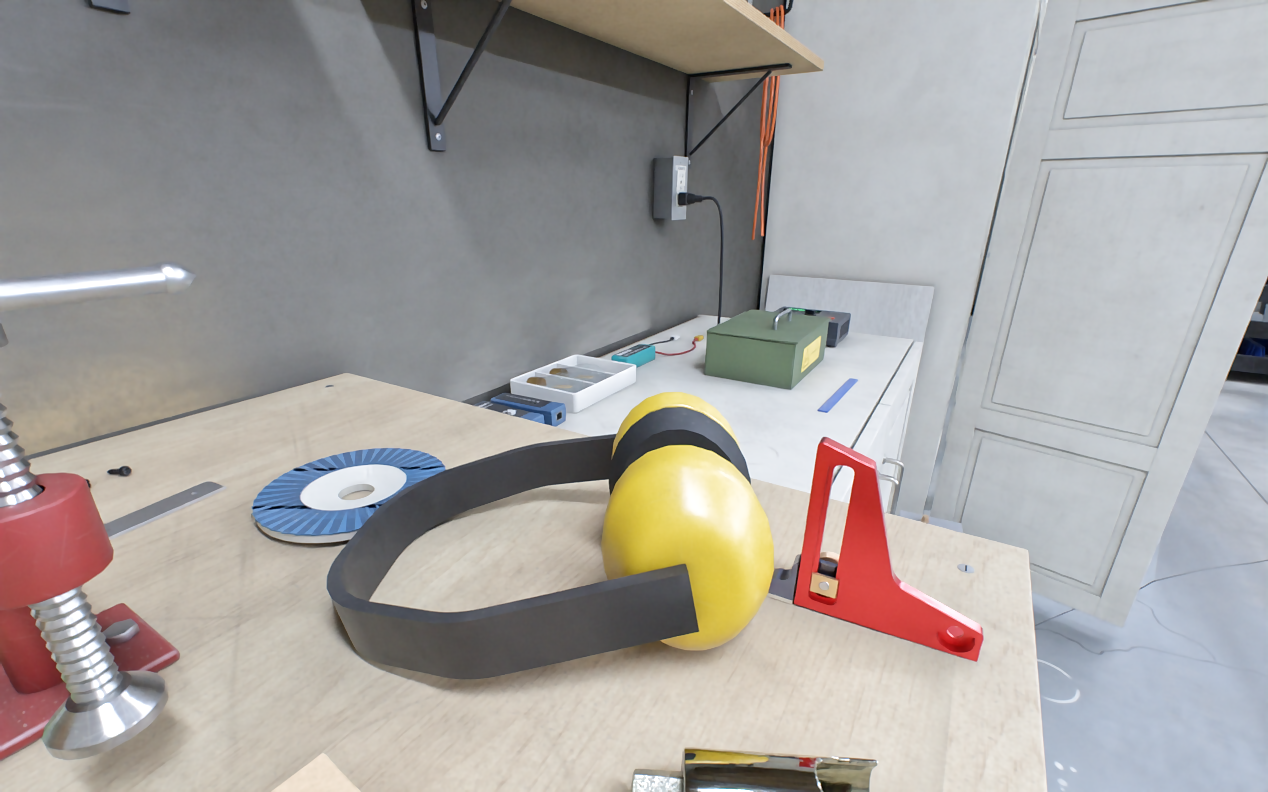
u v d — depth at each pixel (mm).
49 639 162
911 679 237
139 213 464
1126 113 1217
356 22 582
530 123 819
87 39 419
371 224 639
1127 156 1234
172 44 461
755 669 242
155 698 182
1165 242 1224
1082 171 1291
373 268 652
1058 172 1322
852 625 267
